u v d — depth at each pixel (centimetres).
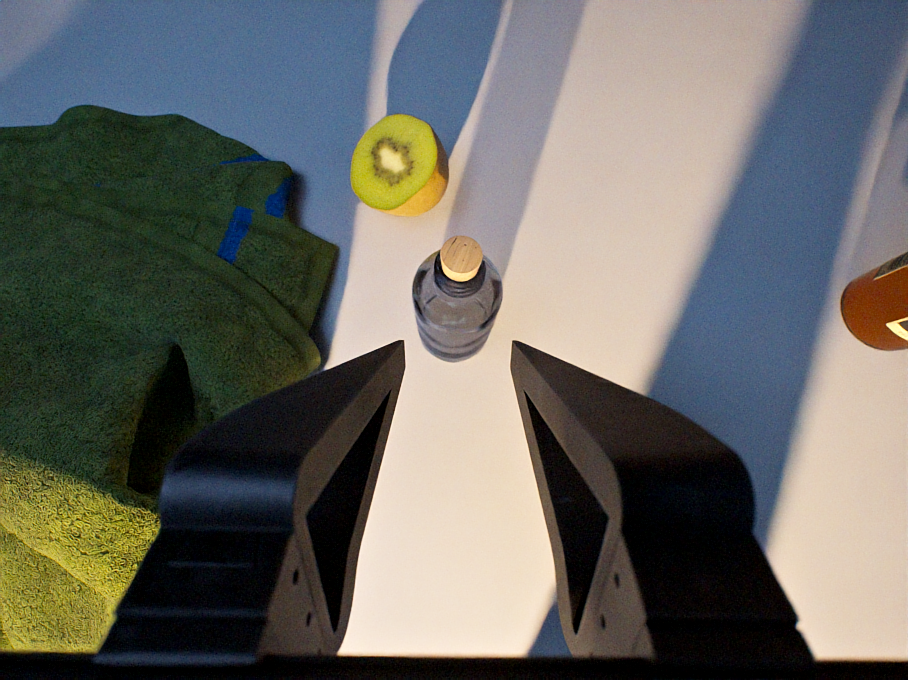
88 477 16.5
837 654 24.2
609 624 7.6
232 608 6.2
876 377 27.8
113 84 30.6
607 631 7.7
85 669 6.0
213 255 24.7
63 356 21.0
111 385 19.5
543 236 29.2
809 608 24.6
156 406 21.5
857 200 30.6
